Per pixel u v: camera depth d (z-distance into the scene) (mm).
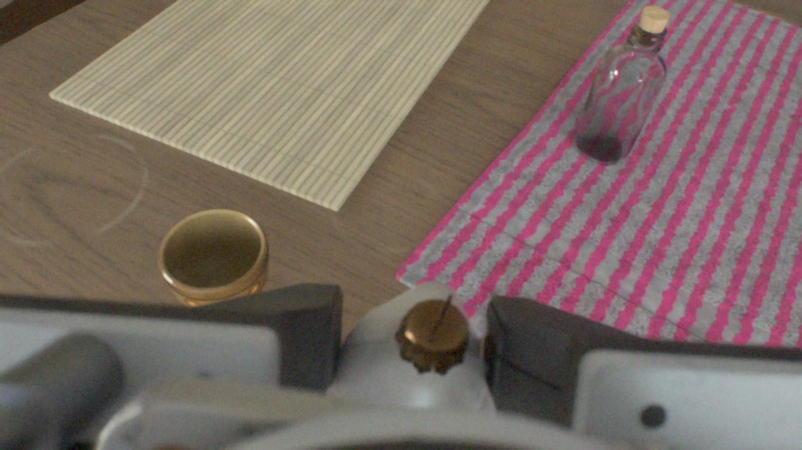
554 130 421
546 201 377
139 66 437
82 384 56
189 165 382
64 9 802
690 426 64
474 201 373
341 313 137
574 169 397
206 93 422
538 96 451
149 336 63
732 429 64
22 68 434
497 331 122
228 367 63
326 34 477
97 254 334
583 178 392
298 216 361
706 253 359
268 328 67
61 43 456
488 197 376
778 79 480
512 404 118
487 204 372
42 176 369
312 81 438
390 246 351
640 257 353
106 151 386
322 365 120
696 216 377
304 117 412
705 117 442
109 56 442
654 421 64
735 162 413
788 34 526
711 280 346
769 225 377
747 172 407
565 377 73
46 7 779
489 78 461
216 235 291
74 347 59
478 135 419
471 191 378
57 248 335
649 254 355
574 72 467
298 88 432
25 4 753
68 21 475
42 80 427
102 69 432
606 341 70
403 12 505
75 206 355
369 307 324
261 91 427
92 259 332
